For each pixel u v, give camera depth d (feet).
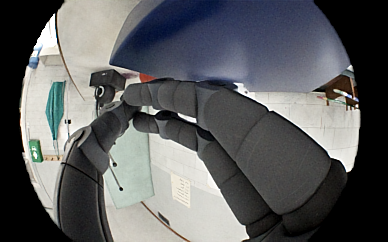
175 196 2.506
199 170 2.002
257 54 0.166
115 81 0.682
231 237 1.288
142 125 0.226
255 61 0.197
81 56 0.325
